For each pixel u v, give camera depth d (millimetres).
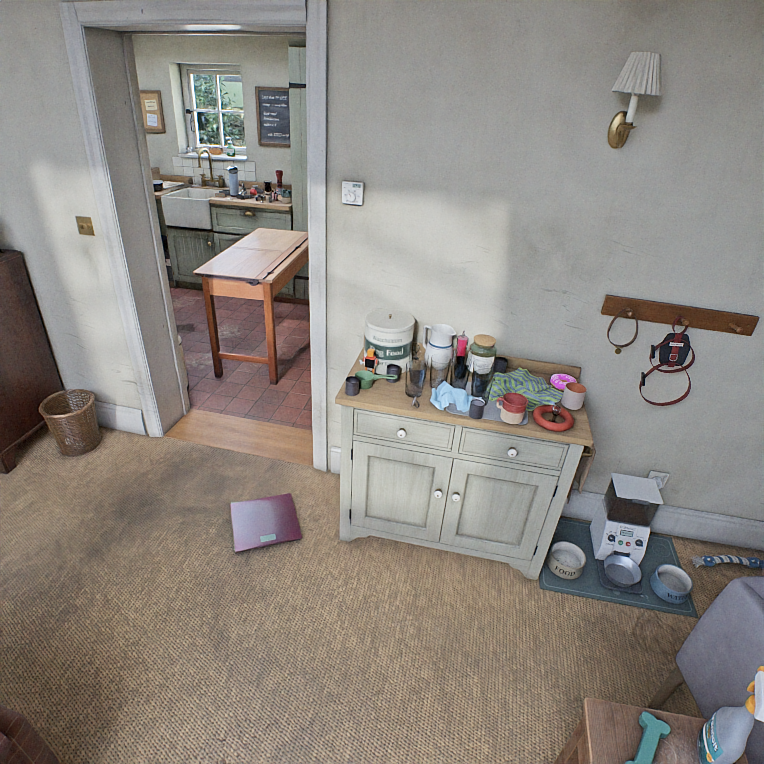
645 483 2155
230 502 2429
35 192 2208
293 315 4372
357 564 2159
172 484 2509
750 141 1542
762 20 1378
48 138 2060
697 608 2032
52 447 2689
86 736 1501
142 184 2311
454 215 1875
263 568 2111
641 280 1843
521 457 1820
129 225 2273
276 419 3042
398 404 1825
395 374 1936
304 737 1555
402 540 2181
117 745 1489
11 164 2161
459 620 1950
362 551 2221
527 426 1750
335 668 1759
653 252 1784
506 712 1653
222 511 2375
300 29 1762
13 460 2513
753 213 1645
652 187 1679
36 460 2591
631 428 2164
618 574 2156
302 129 3788
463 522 2056
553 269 1896
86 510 2319
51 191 2188
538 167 1728
